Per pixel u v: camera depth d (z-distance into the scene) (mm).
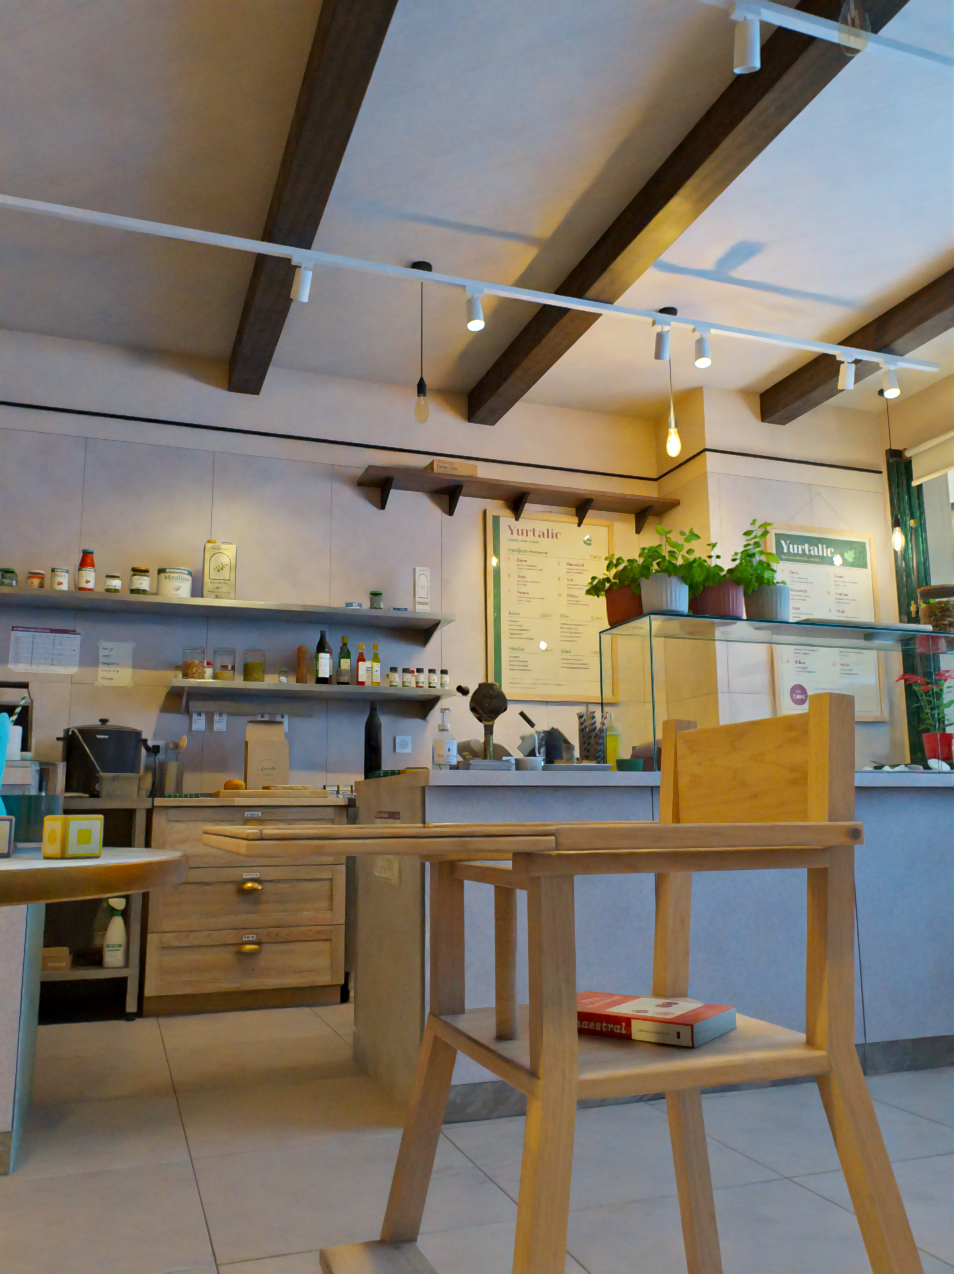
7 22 2996
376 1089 2939
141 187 3782
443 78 3235
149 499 4972
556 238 4137
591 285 4183
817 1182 2174
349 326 4865
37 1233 1941
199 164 3651
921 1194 2103
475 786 2788
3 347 4855
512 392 5227
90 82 3241
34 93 3289
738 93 3212
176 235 3740
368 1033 3147
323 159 3362
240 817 4225
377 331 4918
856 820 3175
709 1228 1249
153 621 4882
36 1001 2844
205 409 5140
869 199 3893
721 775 1195
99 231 4063
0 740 915
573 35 3061
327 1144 2451
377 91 3291
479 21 3005
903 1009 3118
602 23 3016
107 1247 1875
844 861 997
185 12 2963
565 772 2810
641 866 917
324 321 4814
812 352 5181
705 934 2931
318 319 4795
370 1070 3101
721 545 5439
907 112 3411
